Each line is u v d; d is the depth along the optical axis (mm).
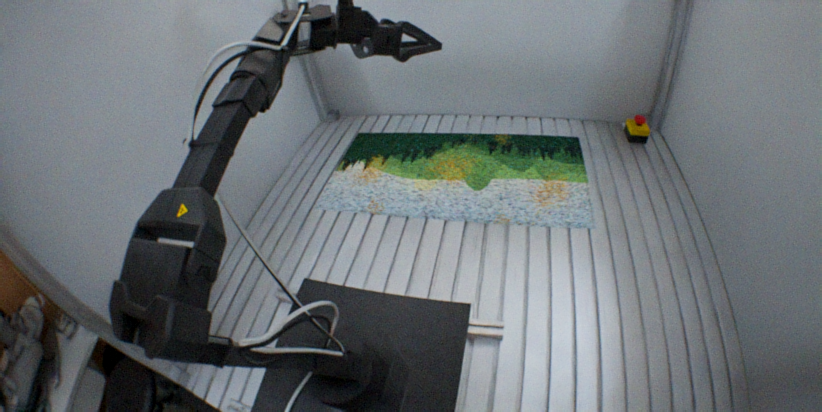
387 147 1046
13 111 158
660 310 566
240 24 724
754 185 489
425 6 890
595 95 1000
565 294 622
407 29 375
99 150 369
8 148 155
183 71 566
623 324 552
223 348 204
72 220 305
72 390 396
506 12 866
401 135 1088
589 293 615
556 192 833
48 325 592
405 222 810
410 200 861
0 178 140
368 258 734
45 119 233
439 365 509
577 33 868
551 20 857
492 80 1035
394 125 1141
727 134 593
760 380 350
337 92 1157
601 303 594
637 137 941
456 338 545
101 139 371
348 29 368
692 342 488
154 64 478
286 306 646
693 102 754
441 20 916
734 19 499
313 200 895
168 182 559
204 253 175
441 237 768
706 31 633
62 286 249
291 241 788
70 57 264
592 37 866
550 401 468
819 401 185
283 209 888
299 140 1092
